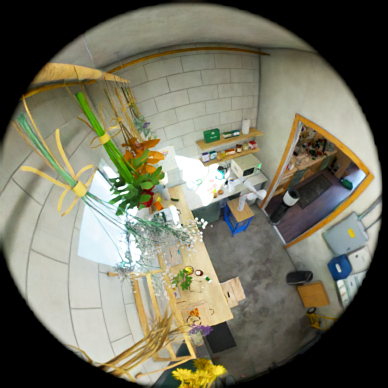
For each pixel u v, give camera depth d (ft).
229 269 6.695
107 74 0.791
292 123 3.523
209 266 4.579
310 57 1.076
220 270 6.775
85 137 2.462
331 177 8.442
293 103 2.969
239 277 6.263
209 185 7.061
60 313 0.578
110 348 0.782
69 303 0.804
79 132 2.207
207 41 2.212
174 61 2.781
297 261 5.339
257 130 5.585
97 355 0.502
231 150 6.114
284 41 1.075
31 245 0.677
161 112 4.189
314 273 3.878
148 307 2.472
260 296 5.233
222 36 1.717
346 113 1.205
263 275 5.947
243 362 2.654
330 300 2.302
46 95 0.943
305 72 1.685
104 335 0.907
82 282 1.229
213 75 3.449
